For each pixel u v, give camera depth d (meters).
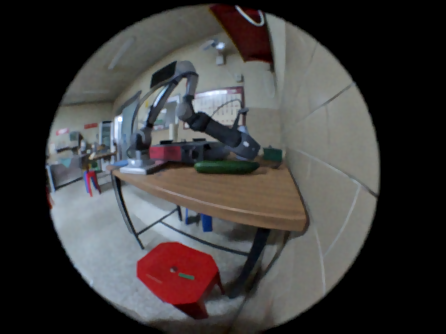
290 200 0.199
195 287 0.223
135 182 0.324
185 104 0.388
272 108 1.147
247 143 0.422
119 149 3.579
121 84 2.178
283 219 0.154
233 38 0.449
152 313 0.197
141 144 0.373
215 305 0.342
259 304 0.156
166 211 1.413
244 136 0.425
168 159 0.521
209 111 1.496
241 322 0.133
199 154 0.441
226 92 1.323
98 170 2.910
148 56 1.388
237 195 0.236
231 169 0.358
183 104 0.387
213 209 0.208
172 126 0.790
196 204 0.222
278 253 0.307
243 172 0.359
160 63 1.654
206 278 0.262
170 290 0.195
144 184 0.296
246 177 0.343
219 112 1.441
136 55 1.168
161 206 1.516
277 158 0.605
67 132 1.431
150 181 0.306
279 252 0.300
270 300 0.121
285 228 0.155
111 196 1.573
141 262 0.277
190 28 0.791
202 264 0.322
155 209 1.428
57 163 1.047
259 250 0.235
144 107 2.104
